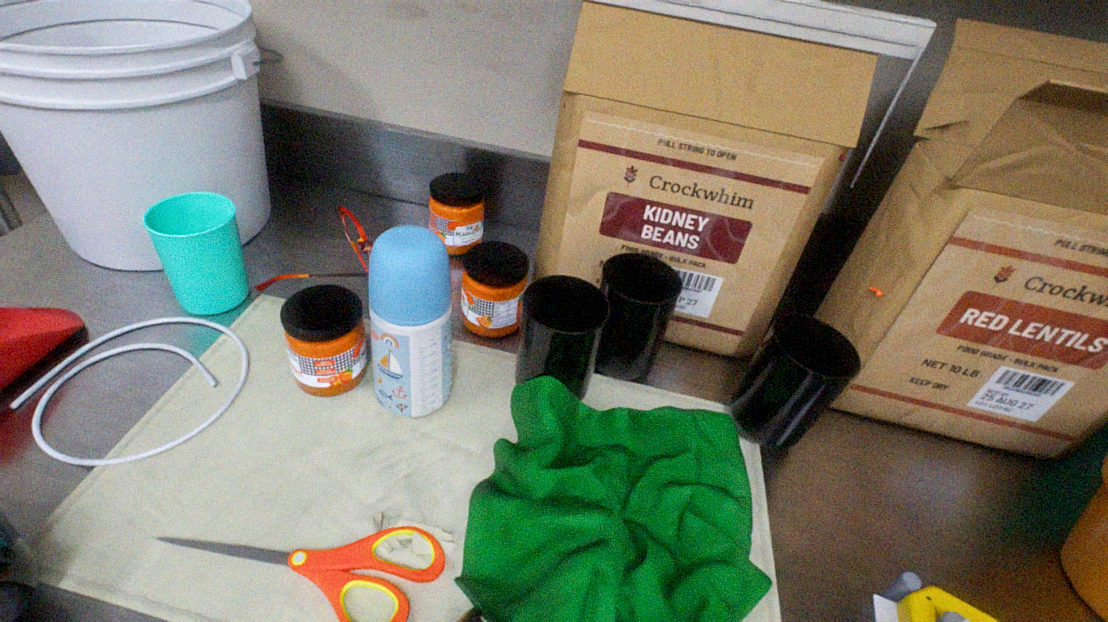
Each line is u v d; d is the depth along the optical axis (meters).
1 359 0.455
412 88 0.701
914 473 0.520
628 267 0.554
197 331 0.549
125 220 0.560
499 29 0.638
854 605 0.420
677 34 0.471
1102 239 0.415
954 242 0.440
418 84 0.696
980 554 0.464
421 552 0.407
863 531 0.468
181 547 0.394
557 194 0.542
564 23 0.621
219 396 0.493
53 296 0.561
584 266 0.576
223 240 0.531
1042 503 0.511
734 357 0.607
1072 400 0.500
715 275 0.549
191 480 0.432
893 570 0.444
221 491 0.428
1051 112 0.367
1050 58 0.452
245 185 0.625
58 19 0.605
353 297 0.493
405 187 0.757
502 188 0.728
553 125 0.692
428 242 0.417
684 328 0.595
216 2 0.636
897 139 0.621
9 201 0.898
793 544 0.451
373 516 0.414
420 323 0.429
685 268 0.552
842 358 0.490
